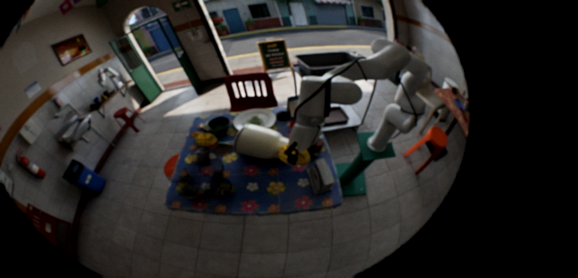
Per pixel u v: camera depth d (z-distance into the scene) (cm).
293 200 47.0
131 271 42.8
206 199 56.0
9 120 55.6
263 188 55.0
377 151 57.6
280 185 54.1
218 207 51.8
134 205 124.9
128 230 96.0
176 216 110.5
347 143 130.5
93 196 138.5
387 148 56.5
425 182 50.9
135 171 168.3
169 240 87.2
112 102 236.6
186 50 268.1
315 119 34.7
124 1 177.6
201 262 64.9
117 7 185.9
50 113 122.2
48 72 115.5
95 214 112.3
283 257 59.2
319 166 45.7
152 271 49.8
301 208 43.2
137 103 299.0
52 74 122.9
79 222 96.0
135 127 236.4
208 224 99.9
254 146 58.9
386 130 49.1
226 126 81.6
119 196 137.0
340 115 145.2
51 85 123.6
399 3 90.6
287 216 92.1
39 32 74.8
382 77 28.4
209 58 279.3
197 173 68.6
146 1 185.1
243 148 61.3
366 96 174.4
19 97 72.5
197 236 90.1
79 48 161.0
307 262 47.8
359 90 28.6
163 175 155.9
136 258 63.4
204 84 325.5
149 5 192.8
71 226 78.6
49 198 77.9
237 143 62.2
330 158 56.9
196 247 79.9
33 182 66.9
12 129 59.1
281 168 60.6
